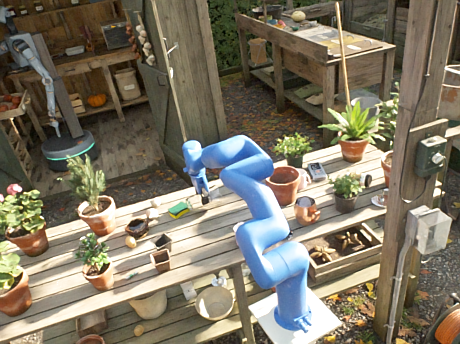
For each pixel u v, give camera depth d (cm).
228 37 573.4
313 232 155.9
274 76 454.7
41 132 465.9
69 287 149.3
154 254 149.4
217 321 185.6
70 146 388.2
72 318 137.2
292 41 356.8
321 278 193.8
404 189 138.5
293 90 441.2
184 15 316.2
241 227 109.4
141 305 182.0
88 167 155.2
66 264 161.4
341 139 179.0
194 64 339.2
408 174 135.1
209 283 205.5
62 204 347.9
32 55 329.6
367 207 164.2
